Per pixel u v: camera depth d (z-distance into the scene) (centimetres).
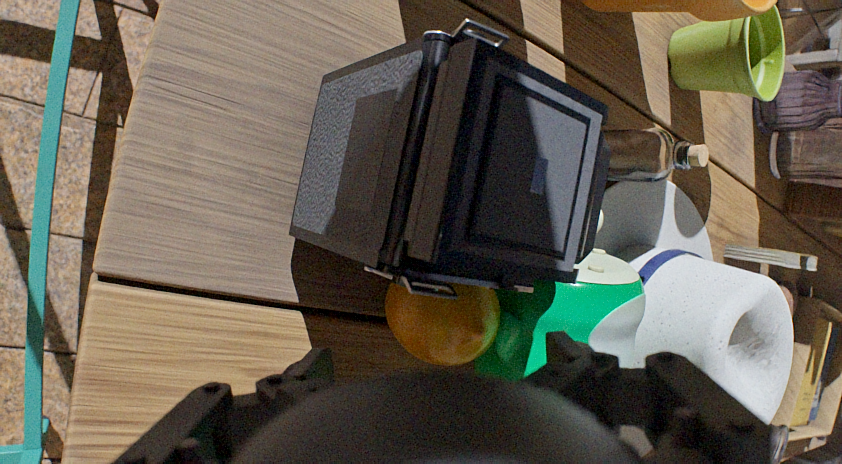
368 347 30.7
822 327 75.3
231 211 25.2
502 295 29.2
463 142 15.2
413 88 17.5
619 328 27.2
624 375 14.0
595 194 19.6
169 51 22.5
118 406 23.0
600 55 39.5
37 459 68.3
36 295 69.3
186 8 22.6
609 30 39.9
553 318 27.0
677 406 11.0
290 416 6.5
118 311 22.6
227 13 23.8
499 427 5.1
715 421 9.3
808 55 133.5
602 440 5.9
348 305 29.6
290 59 25.9
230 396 14.1
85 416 22.1
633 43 41.9
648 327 37.1
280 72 25.7
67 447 21.8
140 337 23.3
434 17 30.4
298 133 26.7
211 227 24.7
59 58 67.3
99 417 22.5
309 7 26.0
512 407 5.8
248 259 26.0
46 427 77.7
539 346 27.7
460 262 15.6
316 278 28.3
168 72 22.6
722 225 55.4
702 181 51.4
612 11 37.3
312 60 26.6
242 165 25.2
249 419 14.0
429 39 17.7
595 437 5.8
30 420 70.1
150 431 11.0
